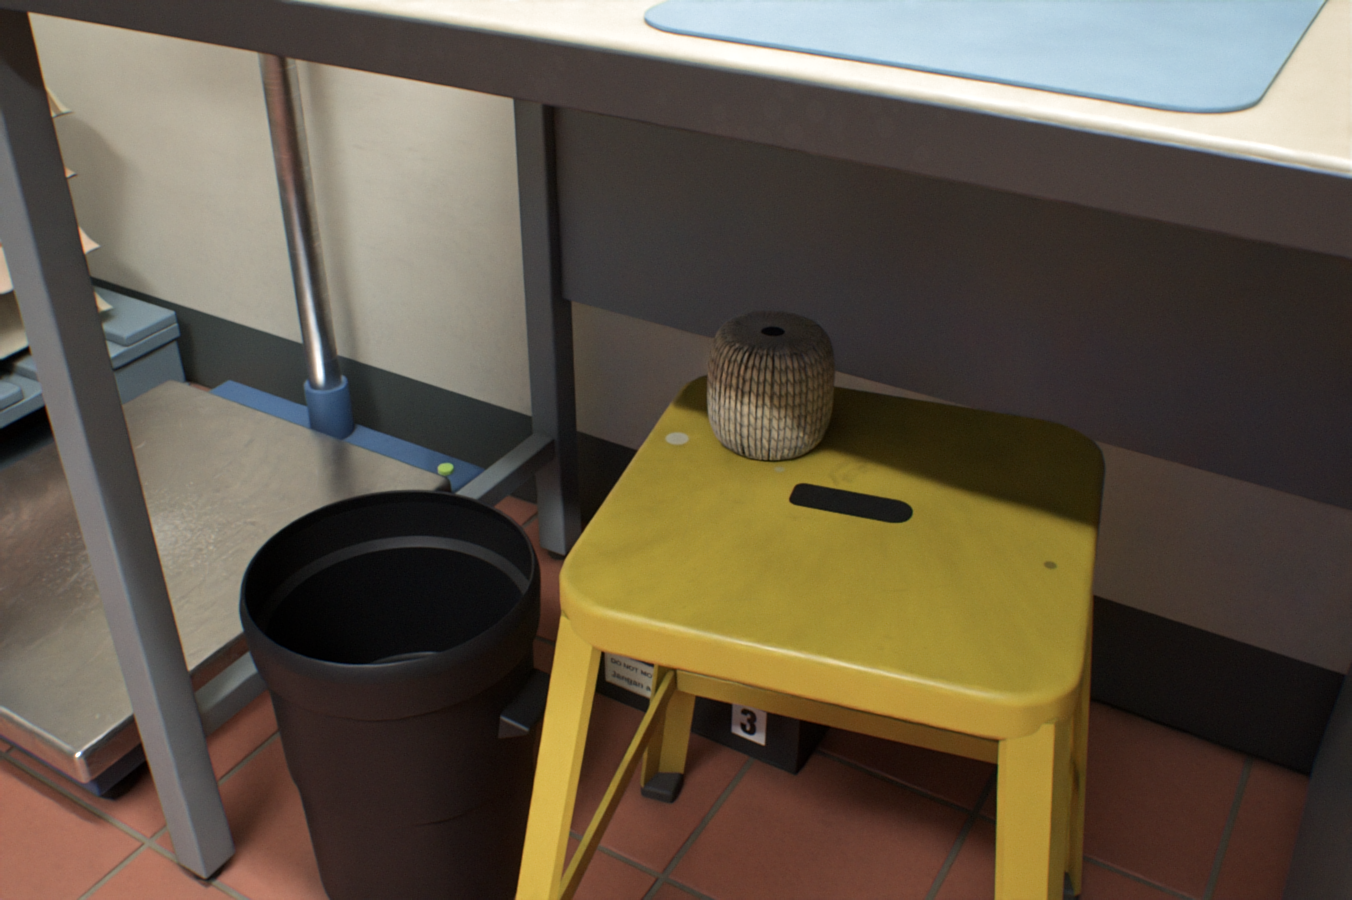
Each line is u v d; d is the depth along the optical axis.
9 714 1.122
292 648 1.036
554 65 0.486
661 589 0.684
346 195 1.501
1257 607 1.142
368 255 1.527
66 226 0.797
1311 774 1.116
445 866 1.001
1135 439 1.054
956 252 1.062
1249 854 1.110
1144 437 1.049
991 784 1.185
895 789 1.179
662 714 1.062
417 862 0.991
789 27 0.475
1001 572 0.695
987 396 1.107
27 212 0.771
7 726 1.126
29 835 1.131
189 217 1.669
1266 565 1.119
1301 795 1.166
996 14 0.492
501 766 0.983
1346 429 0.961
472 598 1.086
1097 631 1.240
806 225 1.124
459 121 1.363
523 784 1.036
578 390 1.450
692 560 0.705
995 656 0.638
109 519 0.888
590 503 1.522
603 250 1.252
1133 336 1.016
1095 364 1.043
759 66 0.444
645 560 0.705
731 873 1.099
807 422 0.770
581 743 0.717
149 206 1.702
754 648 0.649
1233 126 0.386
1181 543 1.152
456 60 0.509
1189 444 1.032
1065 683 0.623
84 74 1.650
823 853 1.117
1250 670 1.173
